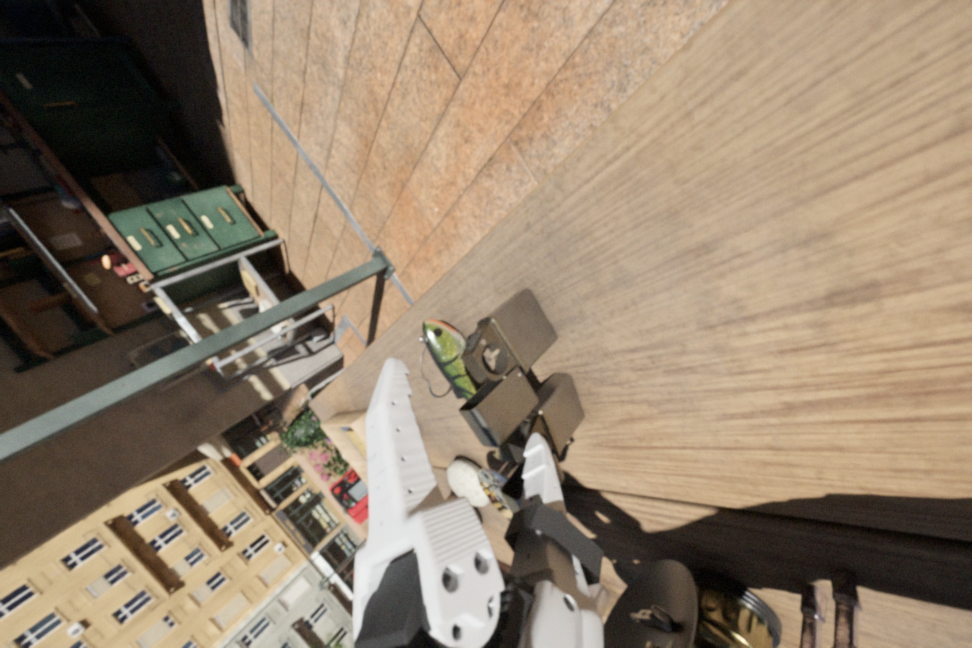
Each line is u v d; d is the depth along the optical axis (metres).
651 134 0.127
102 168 2.685
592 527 0.317
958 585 0.141
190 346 1.331
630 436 0.220
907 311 0.108
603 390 0.213
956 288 0.099
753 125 0.108
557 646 0.087
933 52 0.082
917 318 0.107
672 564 0.239
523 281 0.208
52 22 2.523
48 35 2.569
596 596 0.363
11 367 2.258
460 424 0.389
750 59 0.101
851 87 0.092
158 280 2.314
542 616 0.090
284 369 3.067
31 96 2.157
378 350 0.434
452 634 0.080
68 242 2.529
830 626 0.196
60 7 2.861
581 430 0.249
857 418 0.132
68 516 2.215
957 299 0.100
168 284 2.278
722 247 0.131
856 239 0.107
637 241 0.151
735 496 0.191
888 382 0.120
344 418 0.686
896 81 0.087
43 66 2.229
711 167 0.121
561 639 0.089
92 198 2.639
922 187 0.093
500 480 0.307
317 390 2.755
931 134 0.088
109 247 2.520
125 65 2.470
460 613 0.077
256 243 2.666
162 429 2.558
